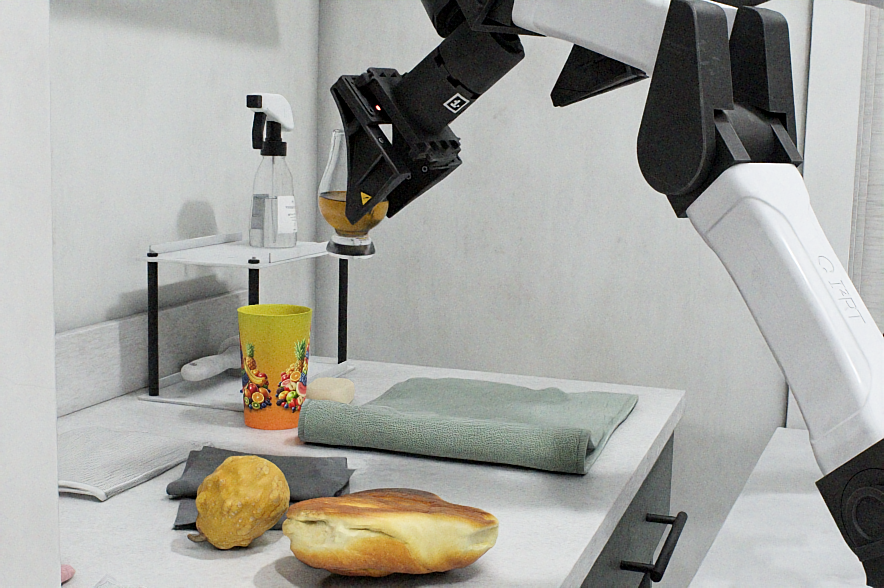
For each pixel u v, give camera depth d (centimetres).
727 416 174.6
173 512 97.9
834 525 98.9
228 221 164.7
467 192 183.4
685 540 178.9
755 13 77.7
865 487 65.5
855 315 70.4
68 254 130.7
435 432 115.0
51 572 24.7
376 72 103.1
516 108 179.3
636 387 151.9
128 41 138.7
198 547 90.0
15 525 23.5
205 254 140.3
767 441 173.2
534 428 113.3
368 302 191.0
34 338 23.7
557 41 176.0
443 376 155.6
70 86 128.9
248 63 166.9
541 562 88.8
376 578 84.8
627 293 177.2
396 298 189.3
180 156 151.5
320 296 193.6
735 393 173.9
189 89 152.4
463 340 186.5
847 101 162.6
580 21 85.9
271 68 173.7
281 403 125.2
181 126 151.2
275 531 94.1
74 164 130.6
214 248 147.4
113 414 130.4
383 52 185.0
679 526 128.6
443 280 186.4
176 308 149.8
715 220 75.1
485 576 85.7
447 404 135.3
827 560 90.6
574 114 176.5
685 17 74.3
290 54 179.3
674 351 176.0
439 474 111.1
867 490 65.4
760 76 77.7
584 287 179.2
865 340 69.4
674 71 75.4
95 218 135.0
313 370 155.3
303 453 117.0
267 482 88.1
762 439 173.4
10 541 23.4
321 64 188.6
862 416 66.6
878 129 169.0
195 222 156.2
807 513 102.0
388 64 185.0
